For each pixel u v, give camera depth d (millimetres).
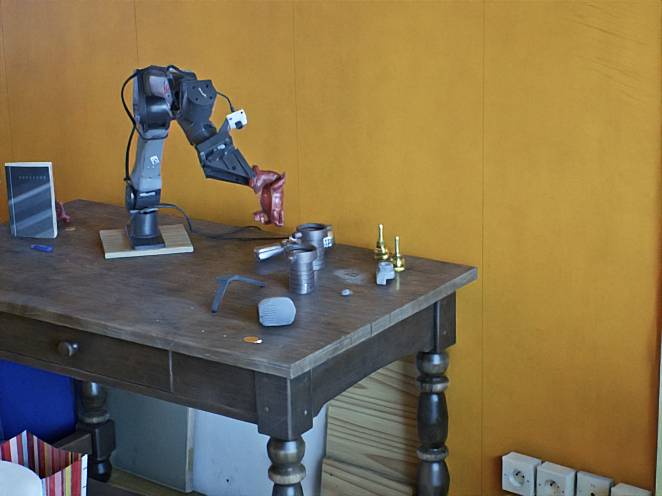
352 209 3644
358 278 3330
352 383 3113
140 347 3116
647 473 3298
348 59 3545
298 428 2951
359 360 3123
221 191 3904
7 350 3350
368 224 3624
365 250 3529
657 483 3268
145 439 4140
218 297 3158
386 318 3097
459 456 3617
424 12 3380
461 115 3383
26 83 4283
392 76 3477
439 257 3514
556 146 3248
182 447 4055
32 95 4279
